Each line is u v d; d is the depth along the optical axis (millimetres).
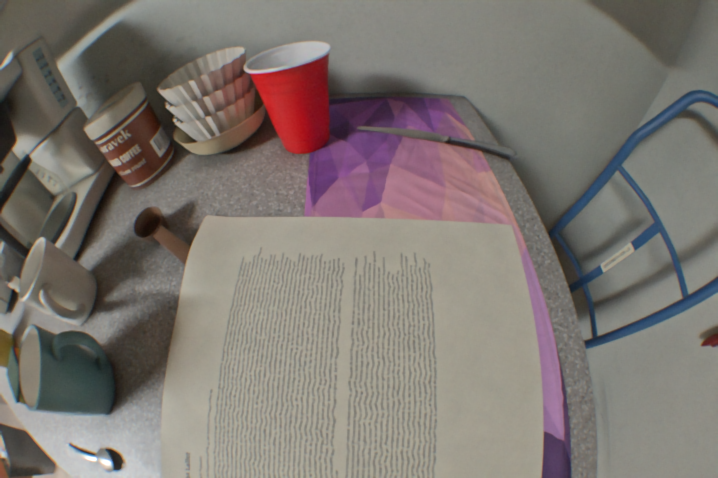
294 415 156
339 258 222
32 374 68
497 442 140
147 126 234
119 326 180
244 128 267
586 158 505
